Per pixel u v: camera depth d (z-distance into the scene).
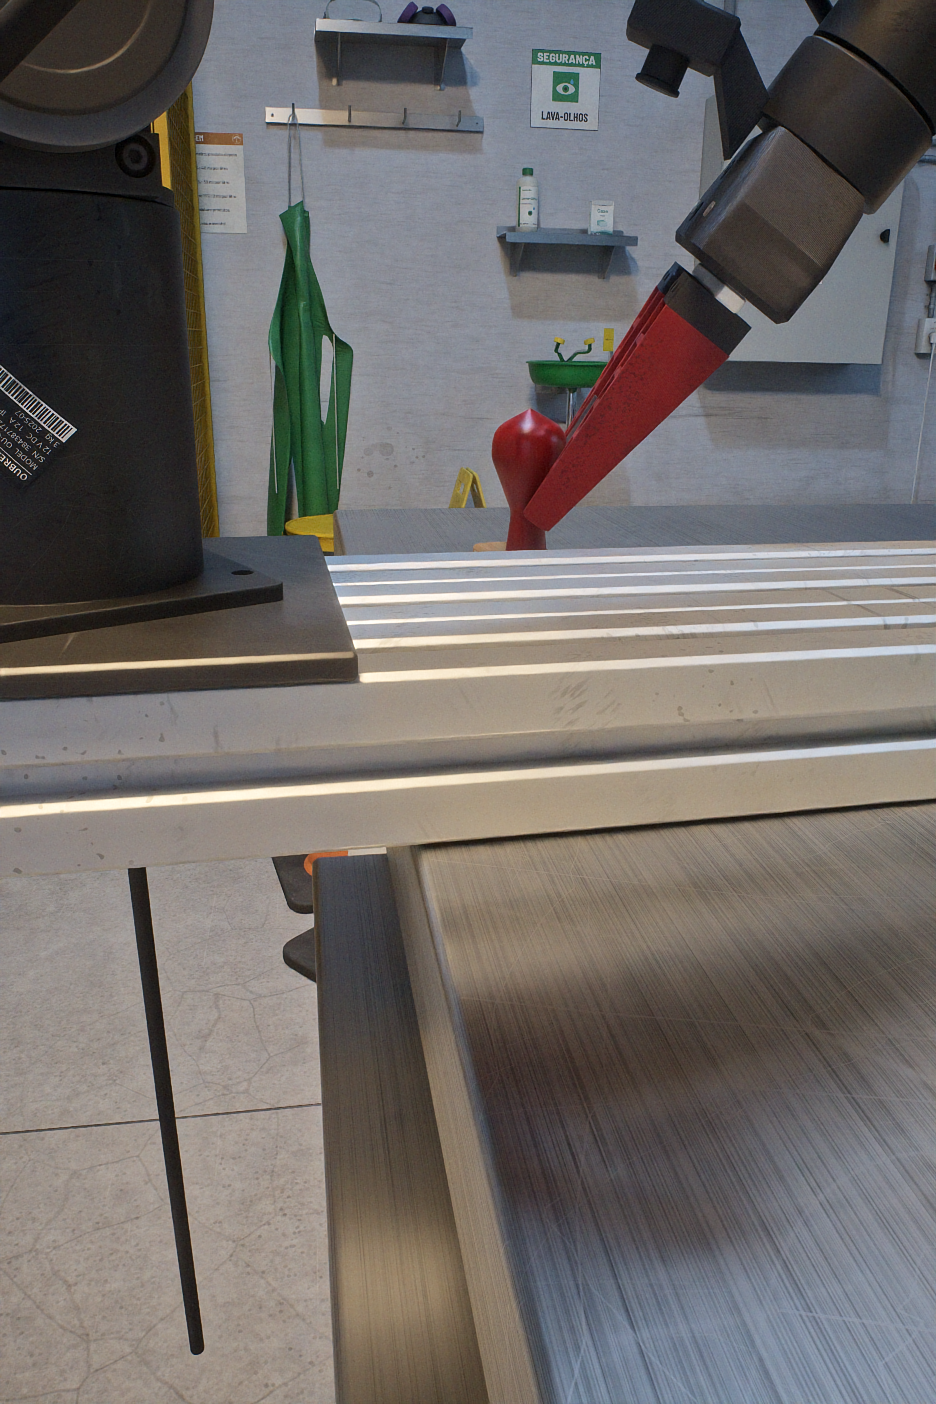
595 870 0.211
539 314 3.287
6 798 0.202
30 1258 1.142
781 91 0.340
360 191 3.076
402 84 2.994
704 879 0.208
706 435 3.516
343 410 3.283
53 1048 1.490
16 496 0.204
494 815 0.220
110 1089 1.411
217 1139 1.327
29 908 1.856
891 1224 0.126
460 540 0.553
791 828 0.231
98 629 0.211
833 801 0.237
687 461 3.536
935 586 0.286
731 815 0.233
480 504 3.162
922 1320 0.113
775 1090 0.149
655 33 0.334
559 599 0.264
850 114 0.328
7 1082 1.418
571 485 0.403
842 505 0.696
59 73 0.176
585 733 0.225
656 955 0.182
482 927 0.190
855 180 0.338
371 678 0.204
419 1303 0.182
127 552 0.218
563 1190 0.131
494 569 0.297
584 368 3.006
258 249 3.084
